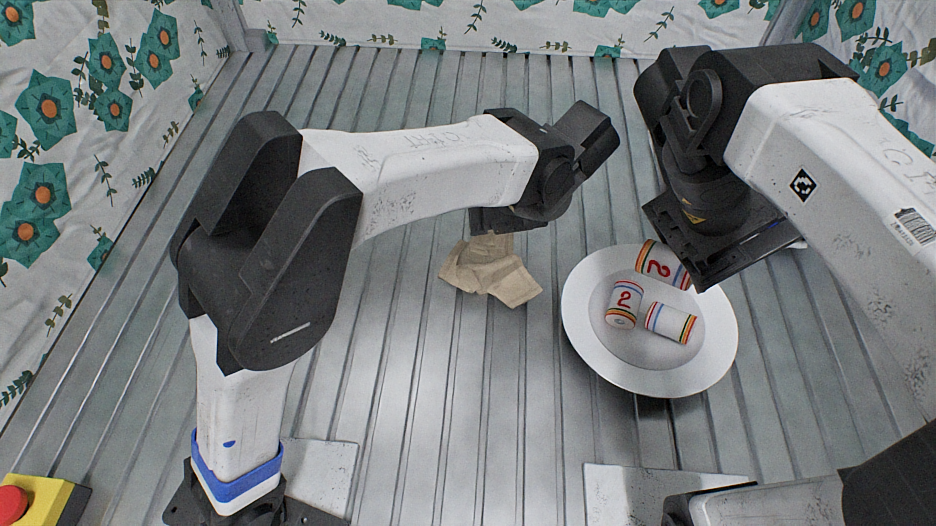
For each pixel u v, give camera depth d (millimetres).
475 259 728
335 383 648
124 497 569
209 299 278
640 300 672
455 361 677
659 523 539
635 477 567
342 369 659
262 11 1050
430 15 1027
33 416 624
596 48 1055
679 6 968
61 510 529
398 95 996
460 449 599
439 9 1015
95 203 743
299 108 975
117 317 707
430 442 604
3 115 591
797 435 604
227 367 287
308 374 661
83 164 716
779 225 441
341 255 275
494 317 703
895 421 614
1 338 607
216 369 308
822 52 299
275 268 253
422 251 771
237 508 410
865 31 764
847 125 249
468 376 652
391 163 299
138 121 822
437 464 589
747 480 564
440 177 332
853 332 685
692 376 612
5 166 599
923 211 210
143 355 675
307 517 537
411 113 963
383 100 990
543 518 554
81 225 720
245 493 408
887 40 718
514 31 1040
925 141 644
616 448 598
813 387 639
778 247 435
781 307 719
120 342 693
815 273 742
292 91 1007
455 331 704
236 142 279
